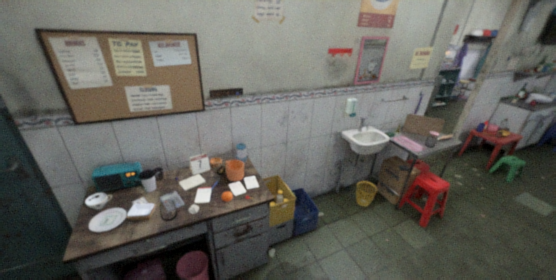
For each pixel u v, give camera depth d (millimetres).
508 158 3313
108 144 1537
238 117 1867
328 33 1890
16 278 1663
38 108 1305
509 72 3518
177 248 2071
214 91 1674
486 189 3089
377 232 2361
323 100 2176
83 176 1557
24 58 1195
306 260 2048
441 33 2483
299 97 2038
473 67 6353
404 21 2186
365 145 2241
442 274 2017
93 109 1404
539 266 2152
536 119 3671
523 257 2224
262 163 2186
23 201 1484
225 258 1696
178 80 1539
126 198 1517
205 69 1596
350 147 2638
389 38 2173
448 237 2364
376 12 2000
